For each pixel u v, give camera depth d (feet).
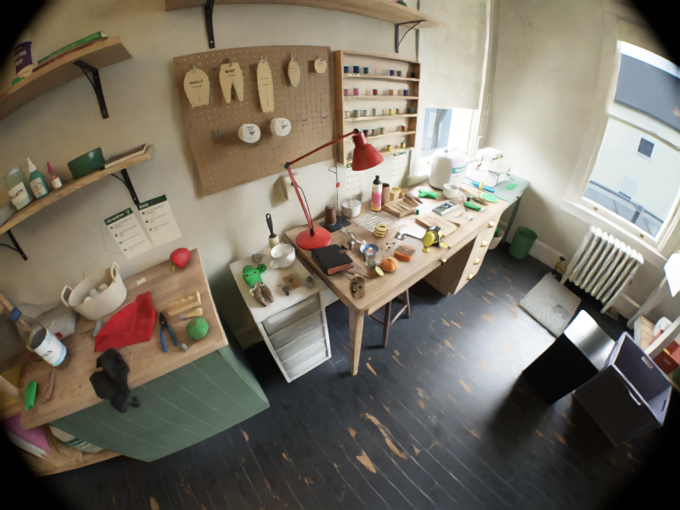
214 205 3.015
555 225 5.756
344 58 2.940
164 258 2.873
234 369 2.456
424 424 3.322
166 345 1.807
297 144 3.236
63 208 1.694
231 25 1.931
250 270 3.242
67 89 1.192
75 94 1.286
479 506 1.987
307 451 3.061
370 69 3.272
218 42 1.974
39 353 1.095
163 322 1.978
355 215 4.085
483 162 5.610
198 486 2.345
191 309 2.175
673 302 2.521
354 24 2.707
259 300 2.838
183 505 2.002
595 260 4.630
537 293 5.319
